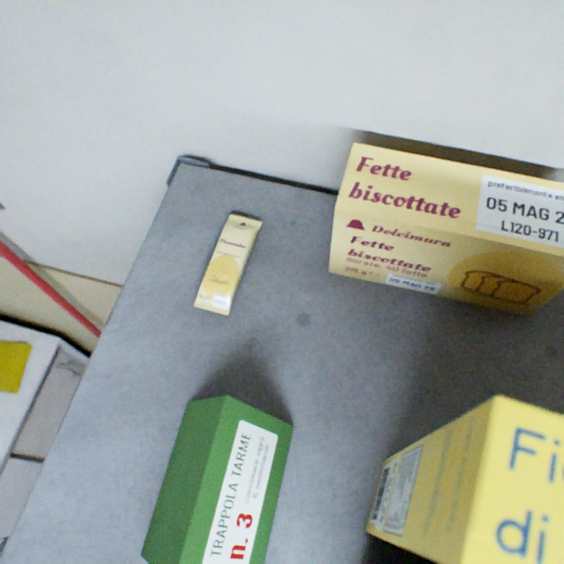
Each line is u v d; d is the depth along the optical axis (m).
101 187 0.705
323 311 0.478
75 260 1.031
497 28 0.334
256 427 0.388
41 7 0.431
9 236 1.010
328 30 0.373
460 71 0.373
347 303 0.480
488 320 0.468
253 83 0.444
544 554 0.152
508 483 0.161
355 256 0.451
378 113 0.435
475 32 0.341
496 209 0.384
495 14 0.326
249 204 0.531
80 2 0.413
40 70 0.507
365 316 0.474
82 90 0.519
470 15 0.331
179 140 0.552
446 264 0.422
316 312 0.477
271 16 0.376
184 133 0.538
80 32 0.444
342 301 0.481
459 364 0.452
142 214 0.747
